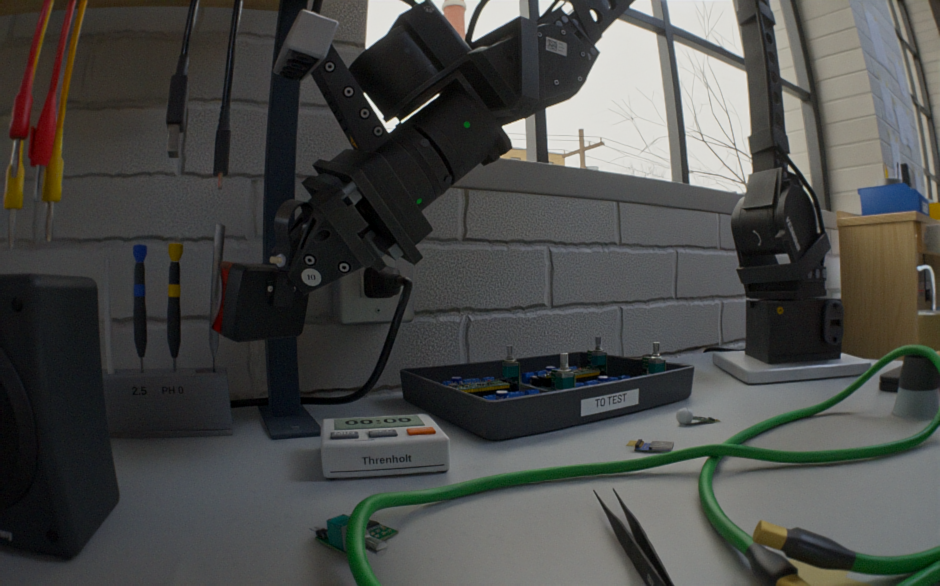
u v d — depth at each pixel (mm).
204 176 463
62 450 149
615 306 691
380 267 351
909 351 301
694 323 767
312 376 510
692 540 189
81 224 403
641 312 713
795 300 528
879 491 192
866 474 216
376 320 491
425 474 292
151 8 428
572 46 375
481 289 600
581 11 398
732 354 604
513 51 353
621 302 696
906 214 825
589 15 404
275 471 285
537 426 368
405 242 324
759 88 535
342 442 280
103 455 190
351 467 278
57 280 161
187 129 454
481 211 602
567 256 656
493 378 519
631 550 179
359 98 332
